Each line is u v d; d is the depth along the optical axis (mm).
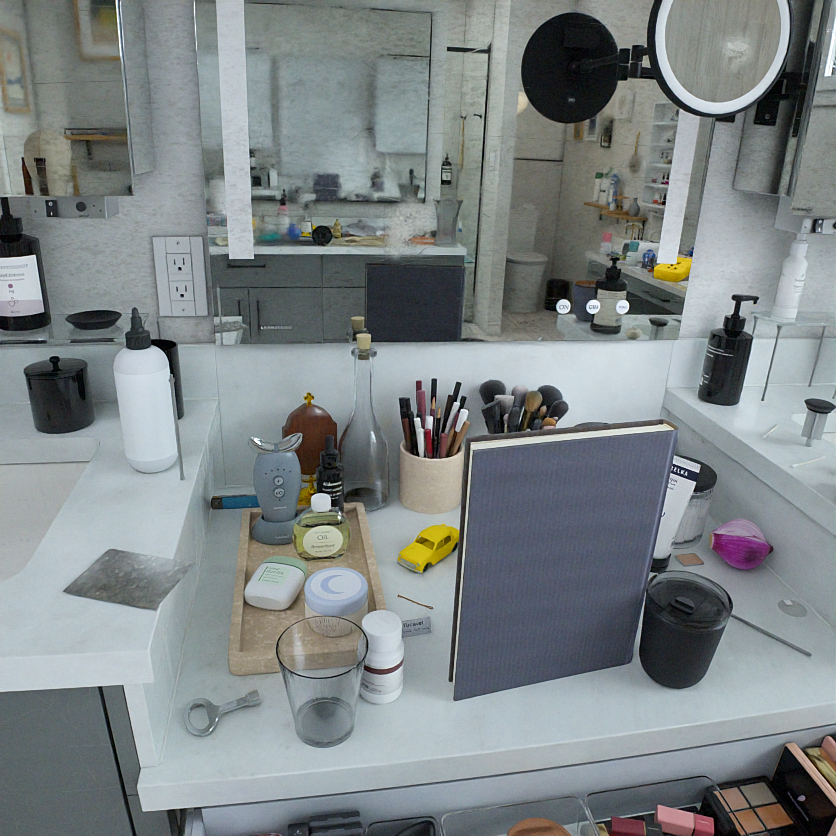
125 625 547
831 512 786
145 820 621
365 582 775
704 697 699
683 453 1135
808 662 750
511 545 628
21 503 906
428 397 1090
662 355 1130
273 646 738
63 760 577
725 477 1020
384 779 621
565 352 1099
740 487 985
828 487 823
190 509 746
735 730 681
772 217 1079
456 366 1077
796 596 866
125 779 597
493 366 1087
